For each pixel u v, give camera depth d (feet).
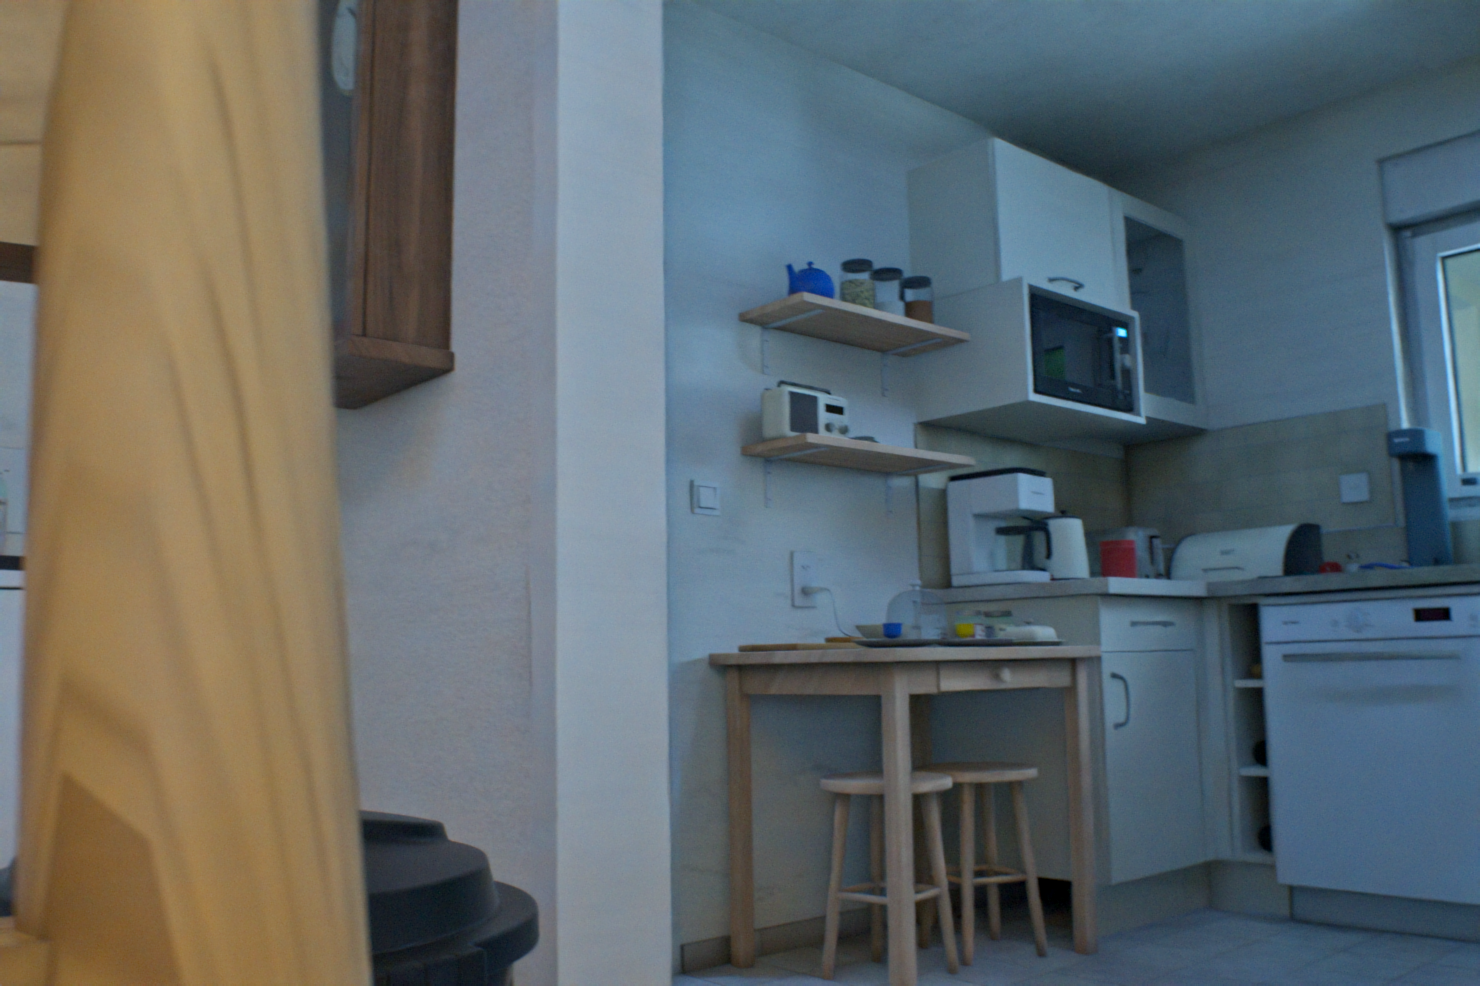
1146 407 12.627
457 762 4.764
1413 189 12.008
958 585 11.470
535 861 4.227
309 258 0.408
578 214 4.478
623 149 4.647
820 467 10.993
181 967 0.316
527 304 4.611
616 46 4.680
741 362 10.516
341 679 0.382
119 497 0.347
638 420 4.553
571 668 4.247
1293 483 12.649
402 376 5.066
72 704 0.333
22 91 0.393
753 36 11.053
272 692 0.350
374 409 5.570
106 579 0.341
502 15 4.938
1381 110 12.223
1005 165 11.480
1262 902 10.887
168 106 0.382
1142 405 12.144
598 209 4.540
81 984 0.313
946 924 9.210
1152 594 10.558
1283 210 12.958
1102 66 11.860
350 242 4.844
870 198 11.843
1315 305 12.629
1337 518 12.275
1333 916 10.422
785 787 10.309
